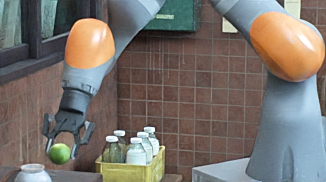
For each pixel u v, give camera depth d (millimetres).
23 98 2950
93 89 2273
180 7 3706
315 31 2337
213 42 3843
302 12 3722
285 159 2357
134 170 3384
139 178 3389
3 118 2801
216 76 3866
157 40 3907
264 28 2297
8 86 2826
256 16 2312
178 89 3921
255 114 3851
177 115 3944
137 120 3996
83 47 2262
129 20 2314
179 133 3956
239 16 2335
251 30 2319
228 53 3835
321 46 2318
